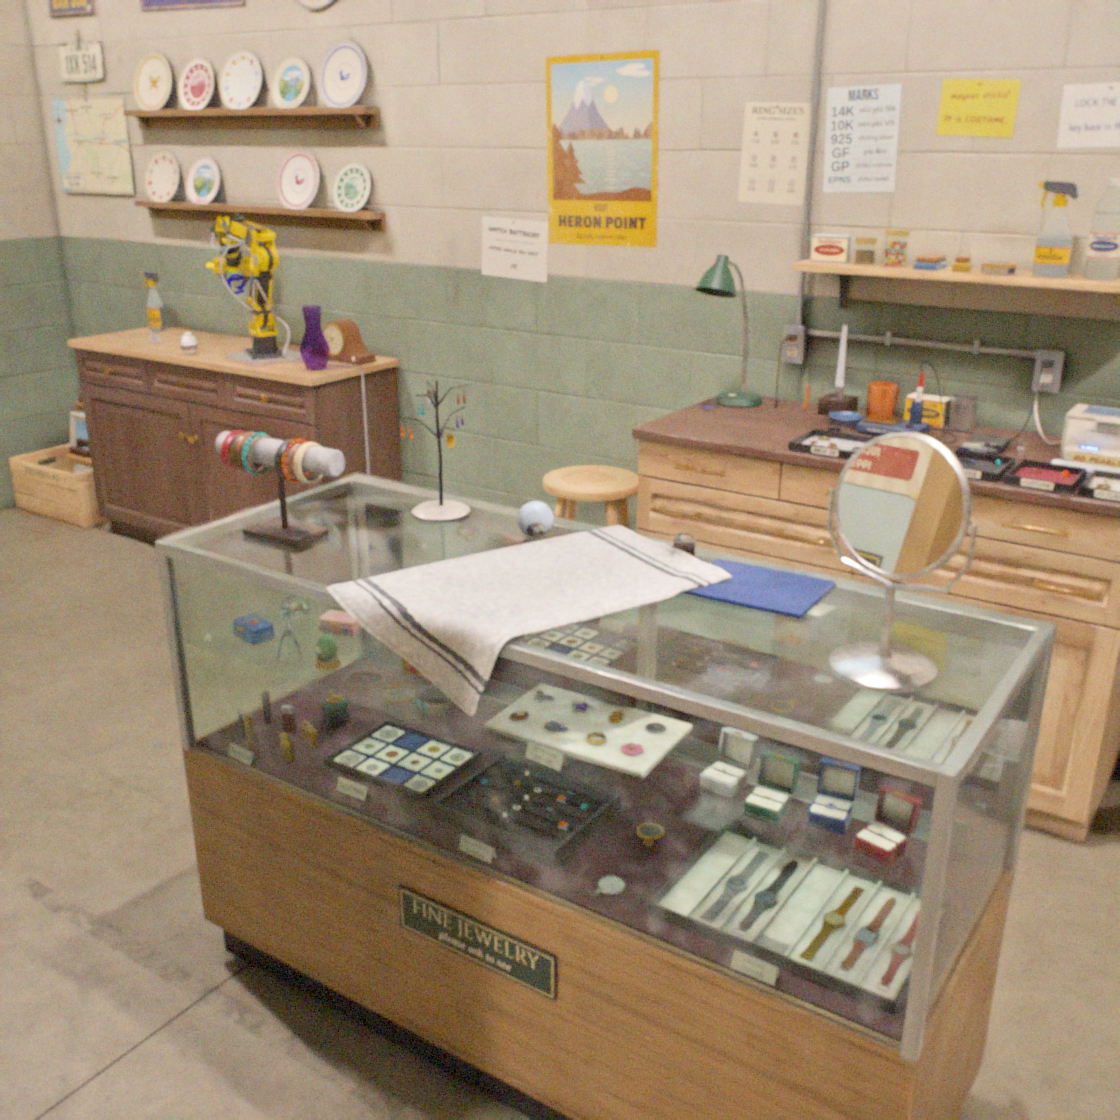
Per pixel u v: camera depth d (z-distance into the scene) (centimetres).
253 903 234.0
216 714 352.6
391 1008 217.5
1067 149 293.5
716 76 339.7
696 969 170.7
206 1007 234.7
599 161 369.4
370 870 208.7
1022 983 241.4
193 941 253.8
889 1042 156.5
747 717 152.5
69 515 517.2
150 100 473.6
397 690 254.1
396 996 215.5
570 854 196.5
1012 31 292.8
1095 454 281.6
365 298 443.2
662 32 345.1
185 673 226.5
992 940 189.6
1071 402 310.6
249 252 471.7
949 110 306.4
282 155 445.9
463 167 399.9
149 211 496.4
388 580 195.3
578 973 185.5
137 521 493.3
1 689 368.4
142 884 273.0
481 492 438.7
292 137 440.3
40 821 297.9
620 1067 186.3
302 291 461.2
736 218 349.0
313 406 411.9
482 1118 208.3
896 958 170.1
